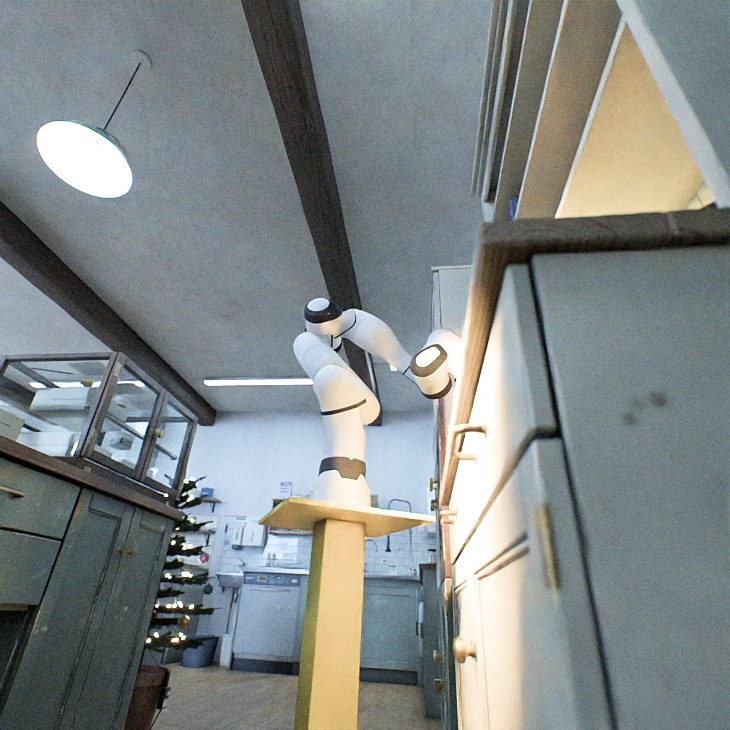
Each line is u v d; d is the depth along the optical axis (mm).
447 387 1308
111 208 3053
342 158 2613
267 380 5139
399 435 5687
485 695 606
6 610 1239
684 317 336
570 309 353
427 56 2107
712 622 244
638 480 285
